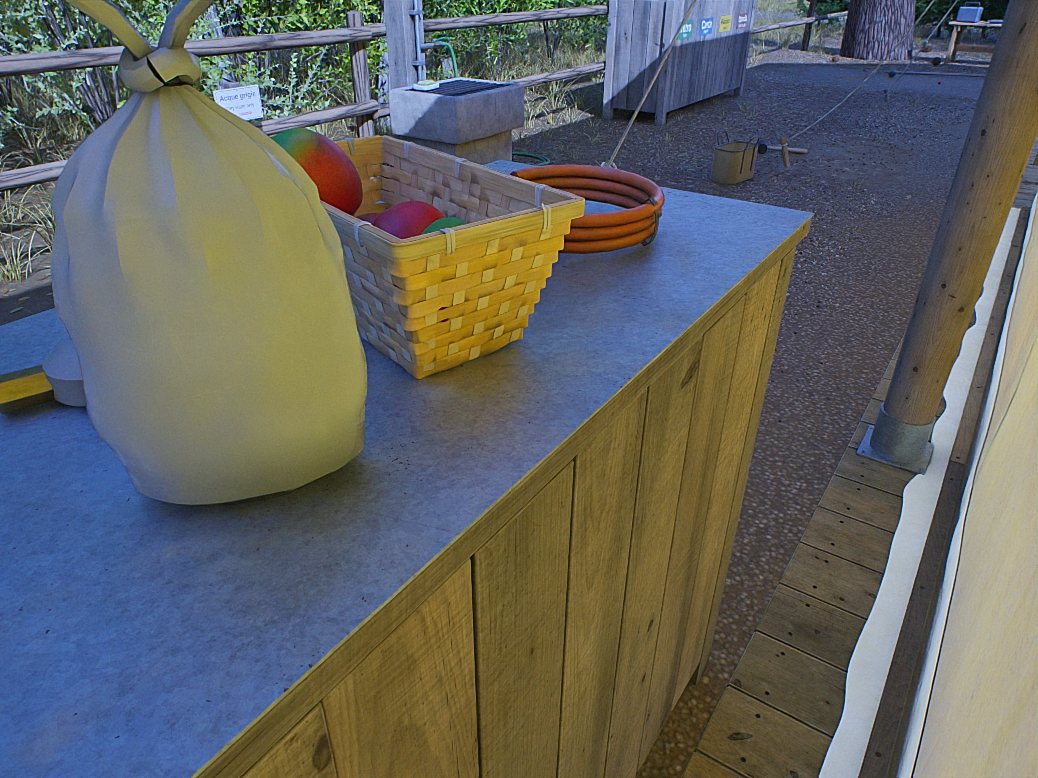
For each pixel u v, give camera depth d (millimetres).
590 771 769
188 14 303
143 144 306
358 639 329
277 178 327
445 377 521
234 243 322
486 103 3345
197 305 325
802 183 3863
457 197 610
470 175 588
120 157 303
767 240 779
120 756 273
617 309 623
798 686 1185
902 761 1070
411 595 356
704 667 1193
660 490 674
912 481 1651
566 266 710
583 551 549
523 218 470
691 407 678
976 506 1308
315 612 333
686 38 5119
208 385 343
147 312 322
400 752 400
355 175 618
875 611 1320
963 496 1581
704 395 704
